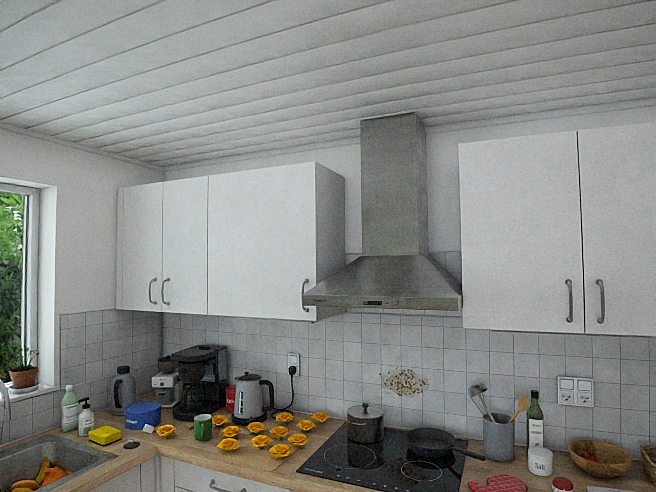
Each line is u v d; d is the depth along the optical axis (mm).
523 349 1671
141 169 2406
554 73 1310
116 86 1381
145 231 2132
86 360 2032
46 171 1877
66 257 1961
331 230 1869
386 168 1694
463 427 1757
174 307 2026
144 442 1722
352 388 1979
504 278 1400
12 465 1558
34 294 1939
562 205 1332
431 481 1385
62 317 1924
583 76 1327
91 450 1629
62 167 1951
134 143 2034
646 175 1234
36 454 1649
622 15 984
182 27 1044
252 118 1719
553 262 1337
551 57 1206
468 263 1452
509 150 1407
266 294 1802
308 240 1724
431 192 1864
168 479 1708
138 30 1051
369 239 1714
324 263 1785
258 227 1833
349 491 1341
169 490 1704
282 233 1779
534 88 1428
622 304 1249
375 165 1715
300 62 1245
